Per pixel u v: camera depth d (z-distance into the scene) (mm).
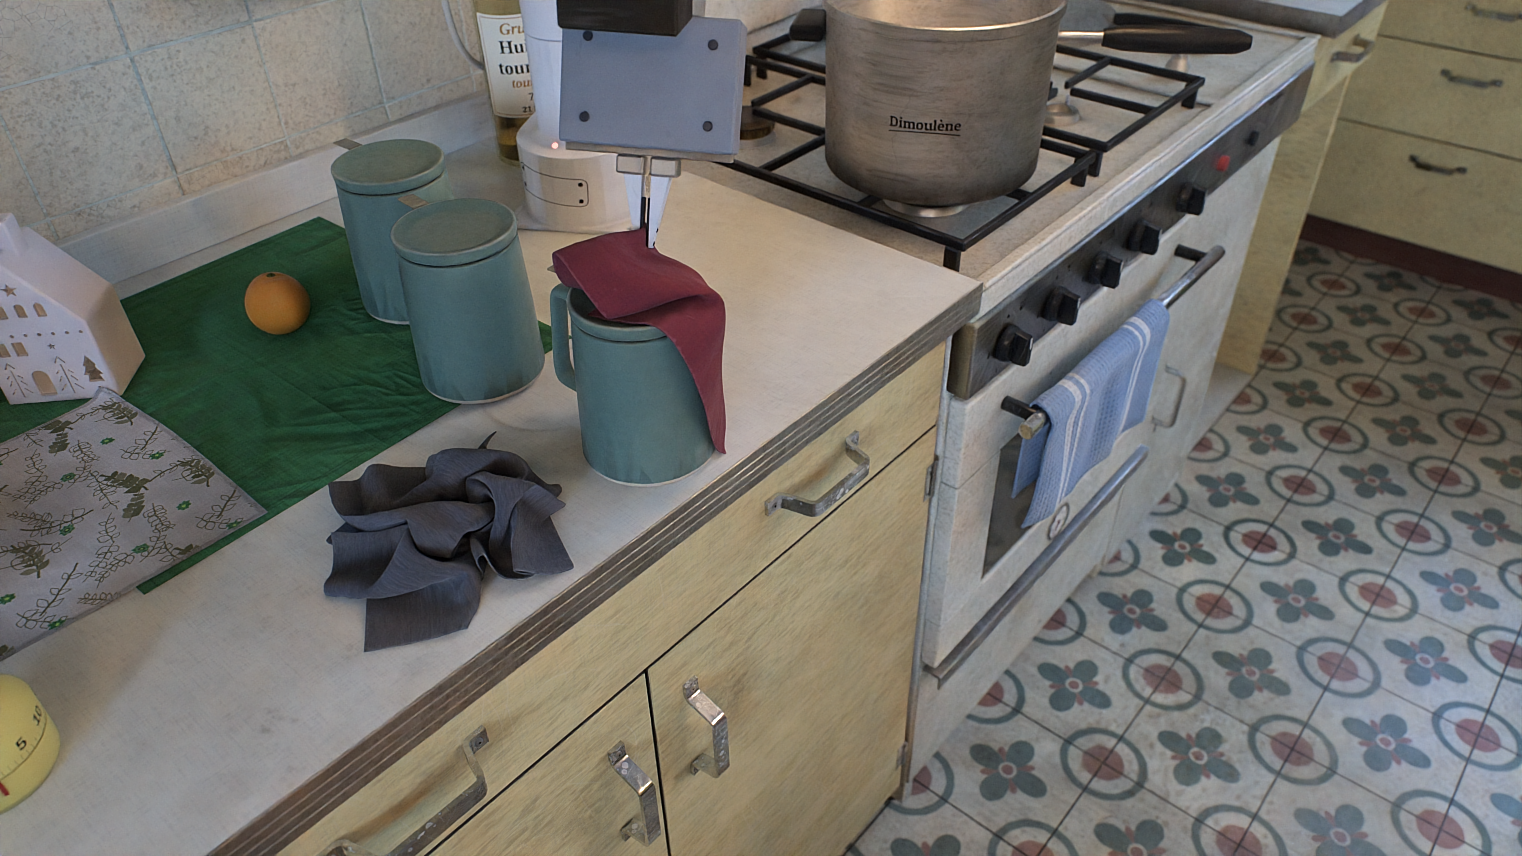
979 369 1031
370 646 620
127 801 544
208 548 687
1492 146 2366
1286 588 1832
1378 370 2332
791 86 1294
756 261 972
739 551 857
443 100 1159
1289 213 2037
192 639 628
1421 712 1627
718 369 701
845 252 983
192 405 809
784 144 1251
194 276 965
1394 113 2462
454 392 796
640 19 569
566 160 976
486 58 1073
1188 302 1569
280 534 698
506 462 691
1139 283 1302
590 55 663
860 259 972
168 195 979
